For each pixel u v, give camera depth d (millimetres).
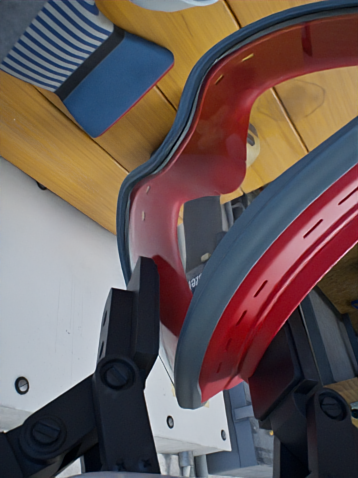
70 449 106
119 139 512
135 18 397
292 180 109
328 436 124
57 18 367
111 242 681
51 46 384
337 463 119
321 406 133
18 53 387
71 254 585
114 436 104
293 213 111
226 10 400
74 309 550
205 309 126
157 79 428
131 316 139
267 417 149
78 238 611
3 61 391
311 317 1832
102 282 622
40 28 372
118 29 394
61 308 530
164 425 624
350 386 1614
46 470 104
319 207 113
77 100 441
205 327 130
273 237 114
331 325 2575
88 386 117
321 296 2652
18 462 100
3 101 453
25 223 531
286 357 142
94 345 557
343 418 132
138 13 393
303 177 108
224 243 119
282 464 138
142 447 105
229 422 849
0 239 488
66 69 413
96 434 116
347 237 123
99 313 590
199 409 725
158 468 102
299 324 150
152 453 104
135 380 117
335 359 2302
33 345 472
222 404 803
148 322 129
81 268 592
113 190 583
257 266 120
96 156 530
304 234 117
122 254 180
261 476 957
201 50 430
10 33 374
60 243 574
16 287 482
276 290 128
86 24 371
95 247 639
